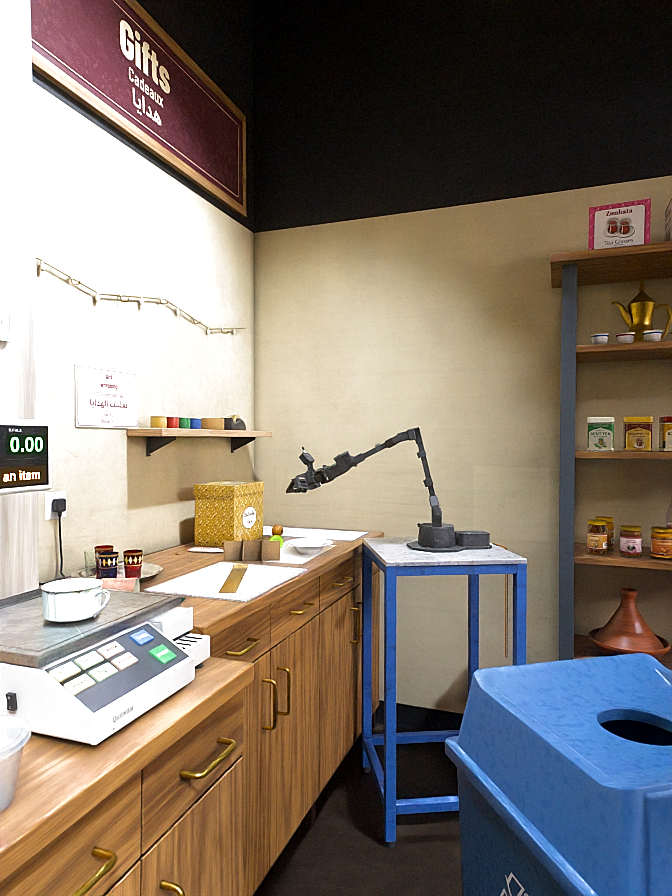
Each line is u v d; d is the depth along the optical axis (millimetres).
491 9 2607
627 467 2452
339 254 2867
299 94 2923
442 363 2705
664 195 2391
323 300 2900
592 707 1146
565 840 910
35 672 856
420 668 2767
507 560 2001
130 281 2162
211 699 1007
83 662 903
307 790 1987
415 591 2768
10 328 1243
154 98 2257
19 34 1276
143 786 877
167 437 2226
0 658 879
